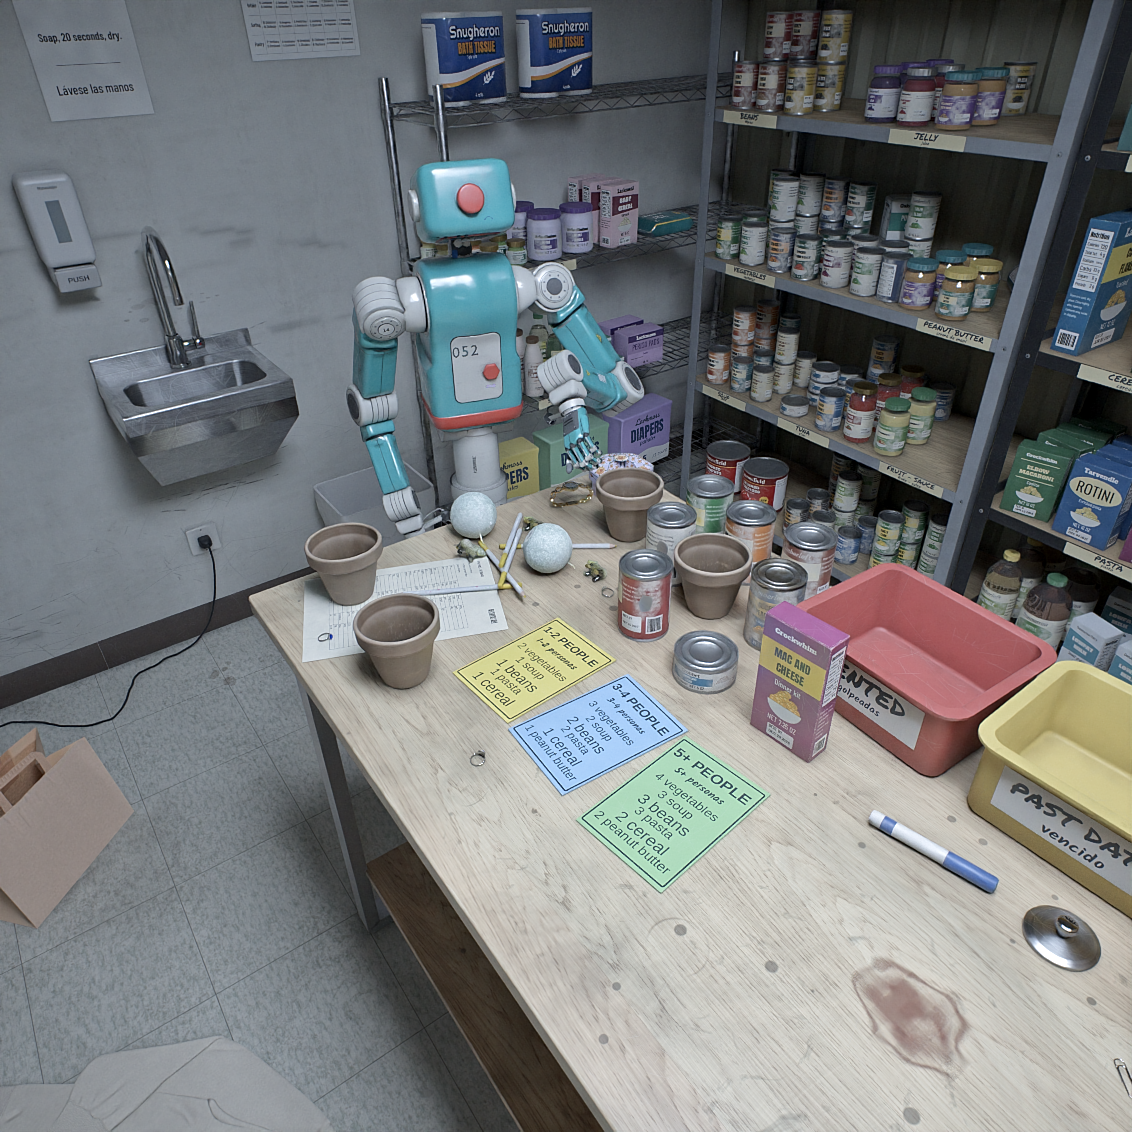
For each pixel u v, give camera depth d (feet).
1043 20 6.945
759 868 2.961
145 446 6.517
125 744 7.414
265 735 7.465
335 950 5.769
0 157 6.066
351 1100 4.988
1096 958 2.649
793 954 2.696
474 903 2.871
